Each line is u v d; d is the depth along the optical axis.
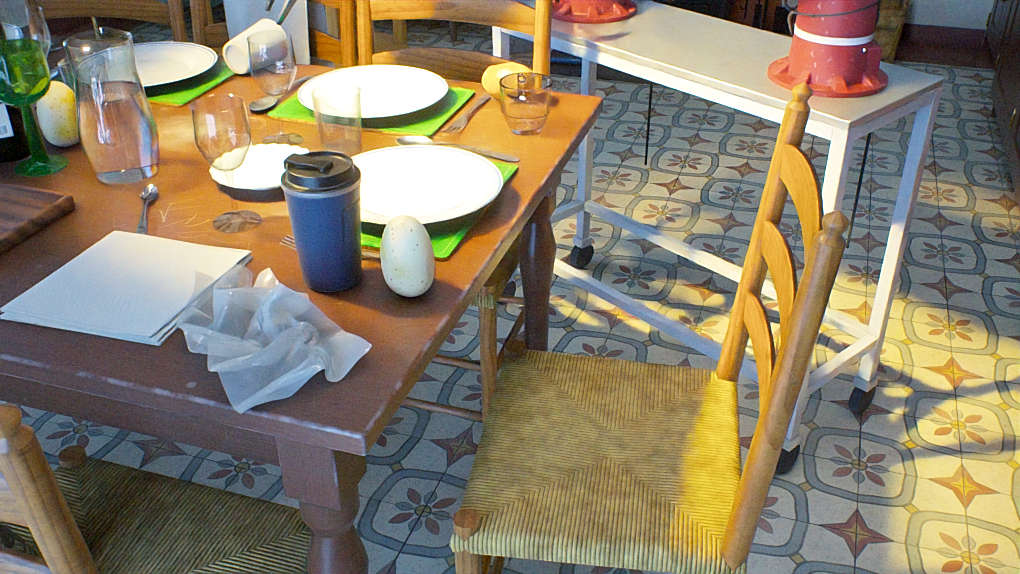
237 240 1.254
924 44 4.400
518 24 1.901
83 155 1.486
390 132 1.552
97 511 1.290
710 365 2.312
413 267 1.093
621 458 1.383
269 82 1.762
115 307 1.108
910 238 2.844
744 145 3.429
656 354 2.351
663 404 1.482
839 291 2.594
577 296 2.577
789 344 1.046
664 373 1.546
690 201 3.054
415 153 1.429
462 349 2.371
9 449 0.717
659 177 3.205
